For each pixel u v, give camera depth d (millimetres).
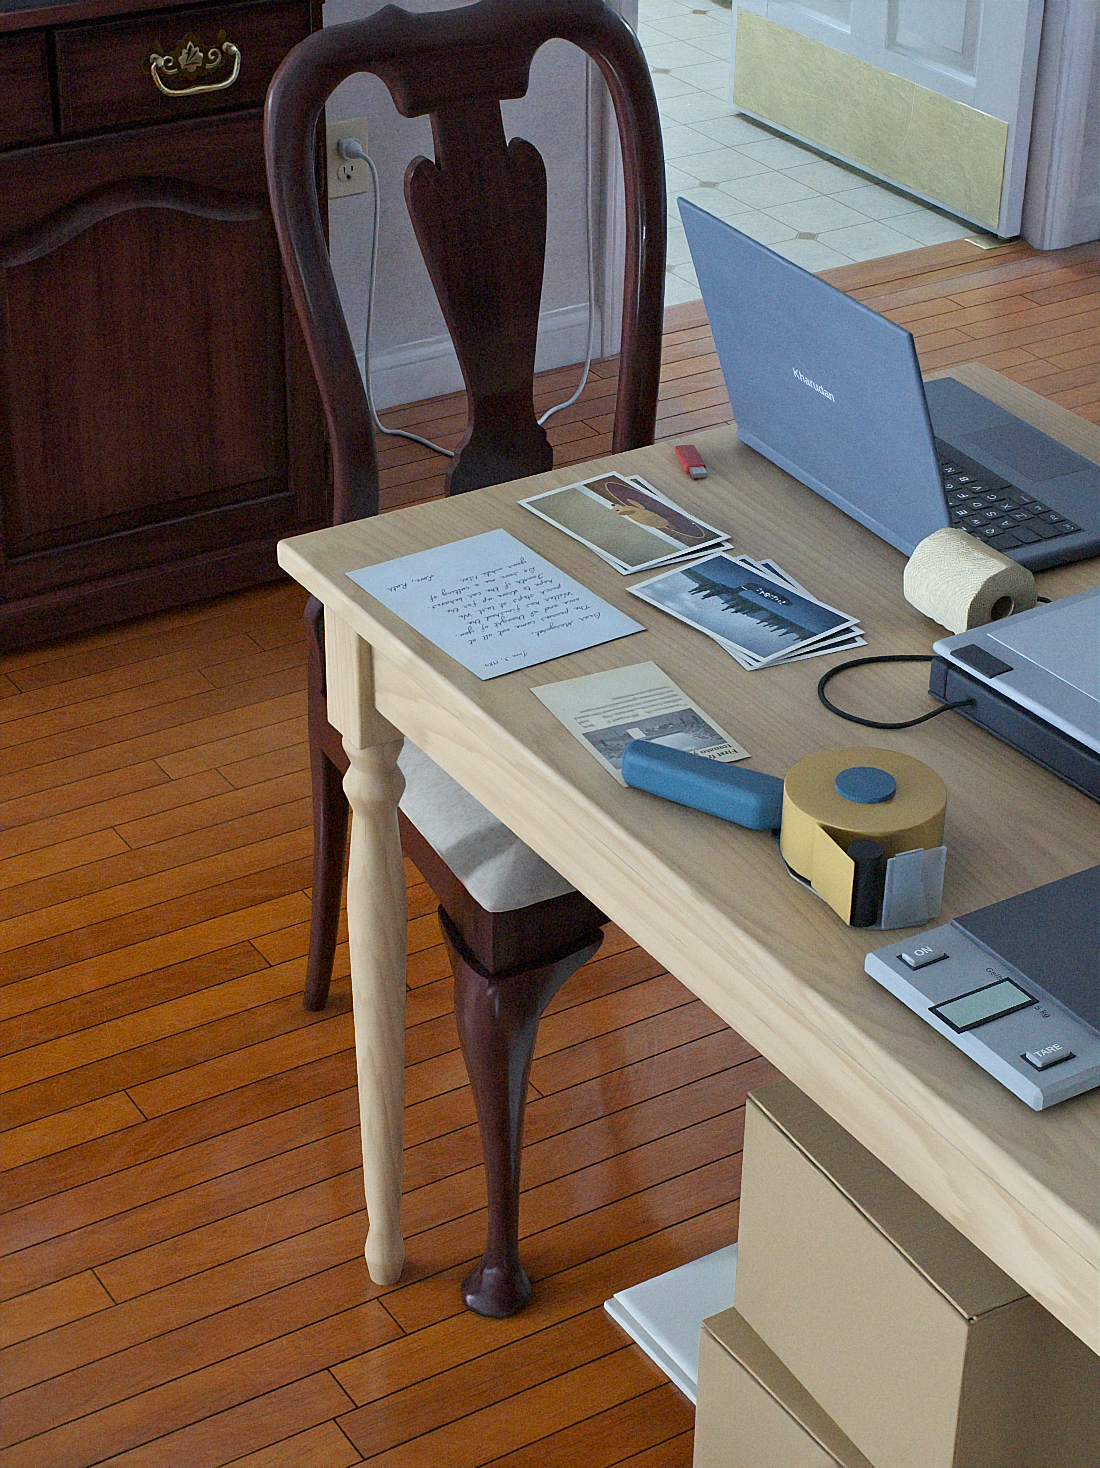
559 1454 2394
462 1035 2391
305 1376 2472
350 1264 2598
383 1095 2454
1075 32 4680
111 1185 2691
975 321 4589
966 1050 1646
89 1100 2803
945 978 1691
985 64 4795
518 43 2520
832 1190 1949
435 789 2435
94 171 3309
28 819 3251
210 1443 2400
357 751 2271
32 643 3564
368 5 3956
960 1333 1840
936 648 1999
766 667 2058
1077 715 1912
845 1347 1988
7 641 3540
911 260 4809
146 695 3502
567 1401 2448
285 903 3108
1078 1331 1619
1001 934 1722
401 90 2470
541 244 2573
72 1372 2472
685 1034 2908
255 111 3392
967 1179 1677
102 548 3548
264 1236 2630
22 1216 2651
